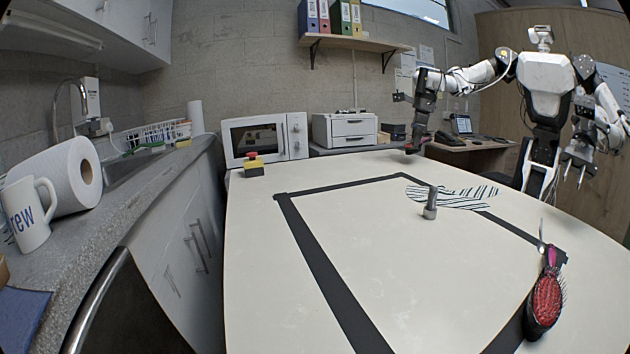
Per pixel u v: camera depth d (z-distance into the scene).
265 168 0.818
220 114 1.419
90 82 0.496
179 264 0.503
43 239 0.118
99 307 0.133
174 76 1.216
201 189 0.914
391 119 1.855
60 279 0.087
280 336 0.192
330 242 0.356
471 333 0.156
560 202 1.258
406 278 0.260
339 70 1.574
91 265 0.145
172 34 1.097
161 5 0.771
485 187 0.521
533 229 0.294
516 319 0.145
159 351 0.216
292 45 1.406
